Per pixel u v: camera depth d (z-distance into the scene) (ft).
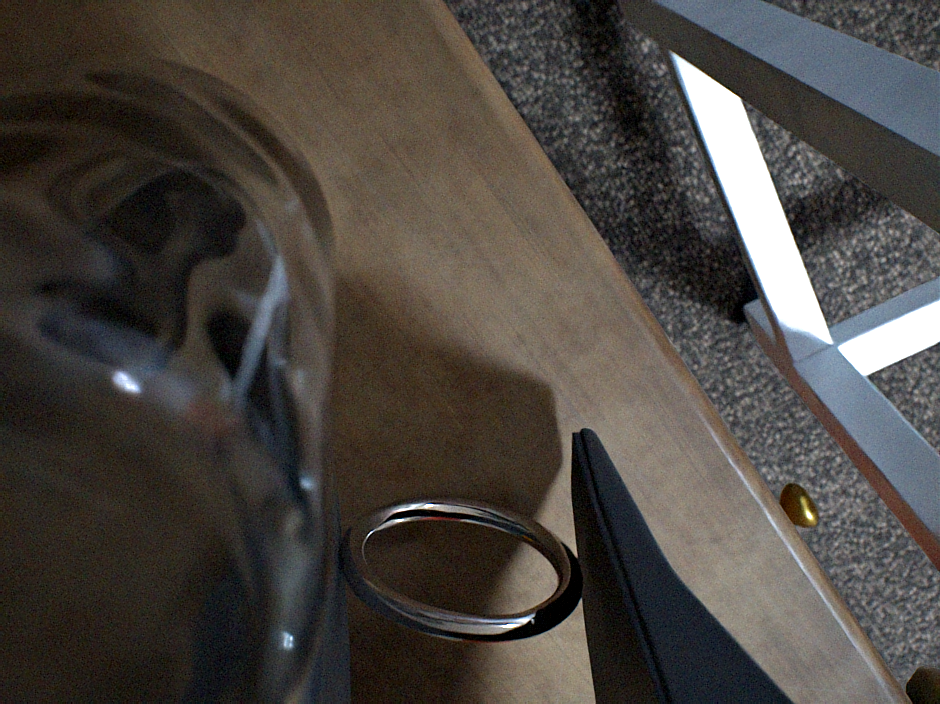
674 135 2.948
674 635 0.450
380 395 0.560
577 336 0.557
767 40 1.776
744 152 2.519
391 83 0.506
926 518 2.096
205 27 0.492
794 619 0.626
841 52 1.585
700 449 0.584
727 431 0.589
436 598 0.604
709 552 0.607
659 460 0.585
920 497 2.148
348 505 0.580
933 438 3.329
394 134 0.515
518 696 0.630
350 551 0.521
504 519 0.570
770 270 2.624
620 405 0.572
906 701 0.659
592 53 2.858
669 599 0.464
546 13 2.814
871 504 3.393
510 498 0.586
